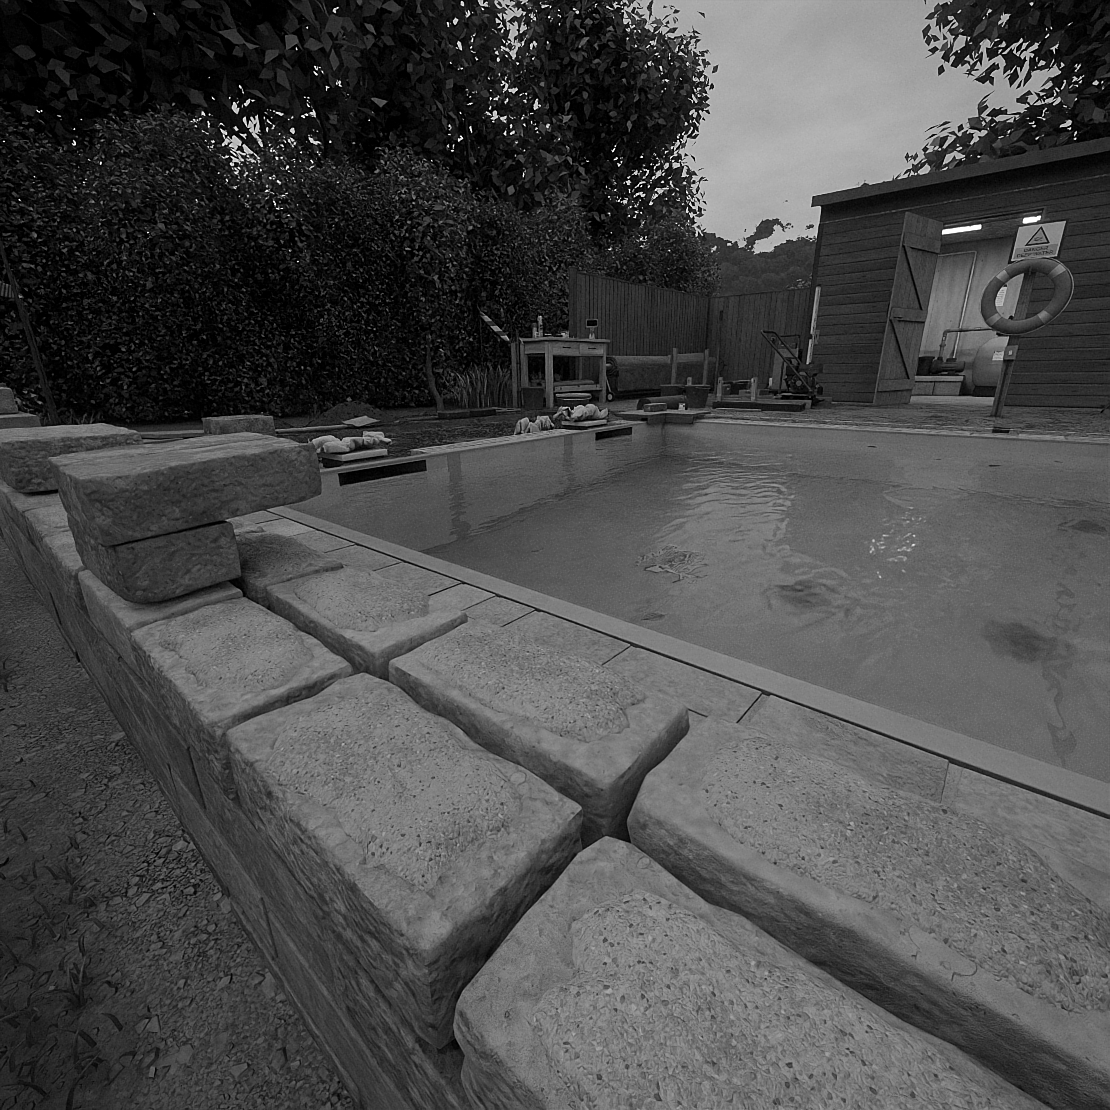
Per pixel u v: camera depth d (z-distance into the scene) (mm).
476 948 237
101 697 844
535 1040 187
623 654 852
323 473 2446
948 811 265
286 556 650
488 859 255
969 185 5887
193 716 378
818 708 705
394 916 230
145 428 5089
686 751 324
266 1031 413
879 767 602
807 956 239
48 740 747
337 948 298
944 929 216
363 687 395
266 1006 430
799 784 283
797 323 9841
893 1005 219
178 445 636
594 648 866
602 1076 171
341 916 273
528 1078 178
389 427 4906
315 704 375
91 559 584
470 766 302
